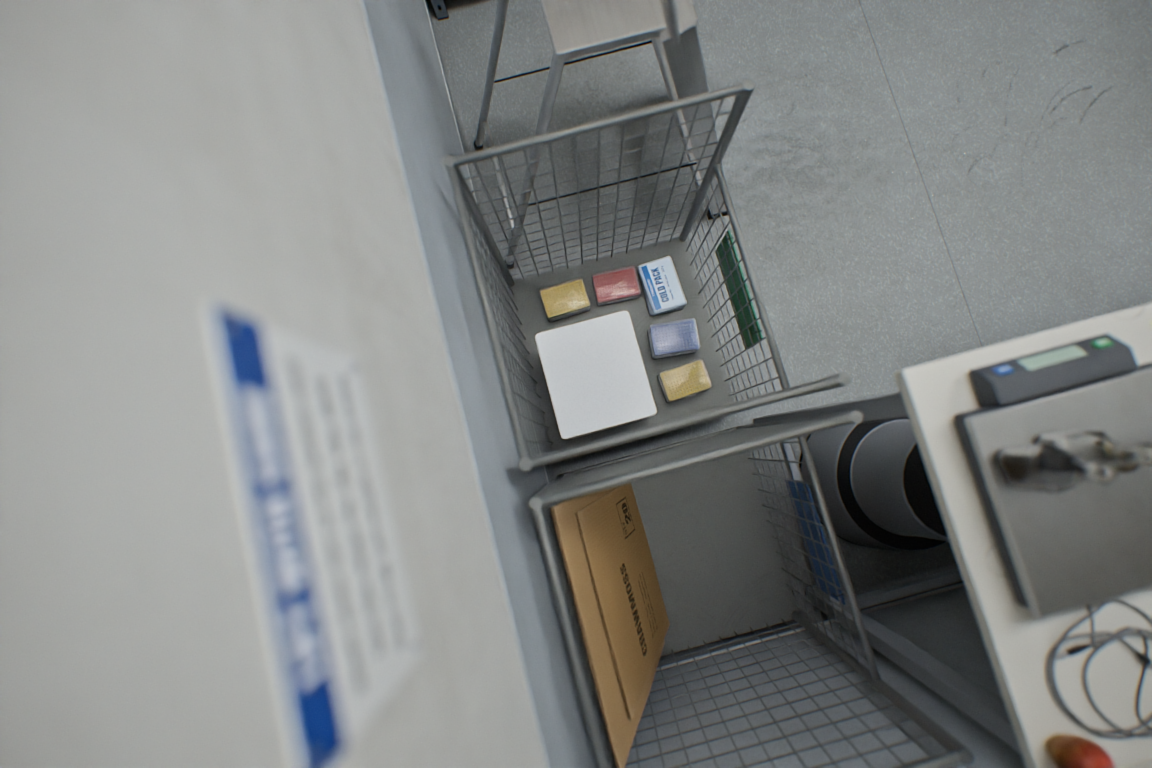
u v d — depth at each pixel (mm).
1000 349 784
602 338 1324
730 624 1458
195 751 175
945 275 1669
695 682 1317
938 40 1755
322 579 268
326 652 255
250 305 275
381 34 815
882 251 1678
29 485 146
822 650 1306
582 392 1310
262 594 225
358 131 557
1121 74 1739
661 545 1482
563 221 1694
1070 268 1669
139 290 203
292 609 238
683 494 1496
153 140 234
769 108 1732
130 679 160
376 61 731
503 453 901
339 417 334
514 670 603
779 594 1466
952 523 761
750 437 965
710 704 1198
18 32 181
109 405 177
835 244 1682
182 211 241
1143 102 1728
